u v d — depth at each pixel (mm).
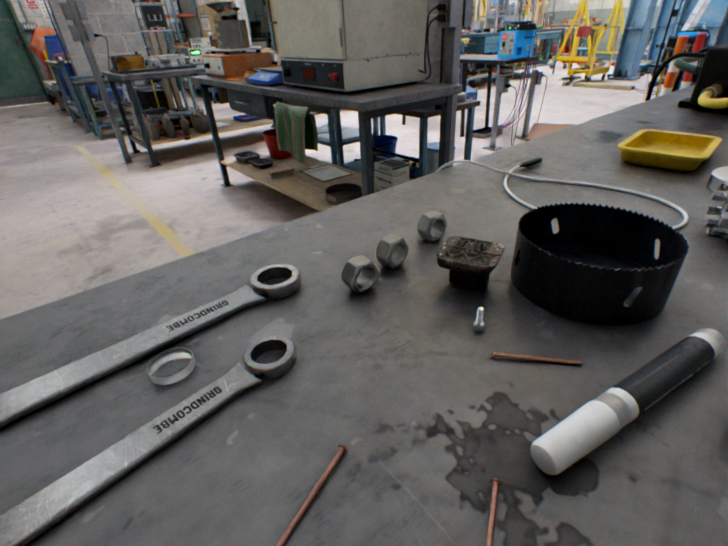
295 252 357
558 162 553
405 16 1784
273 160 2878
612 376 221
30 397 215
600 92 6428
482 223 395
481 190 472
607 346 241
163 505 169
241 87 2255
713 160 536
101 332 270
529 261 273
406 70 1901
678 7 7735
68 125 5668
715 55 751
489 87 4279
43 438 200
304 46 1833
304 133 1811
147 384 229
